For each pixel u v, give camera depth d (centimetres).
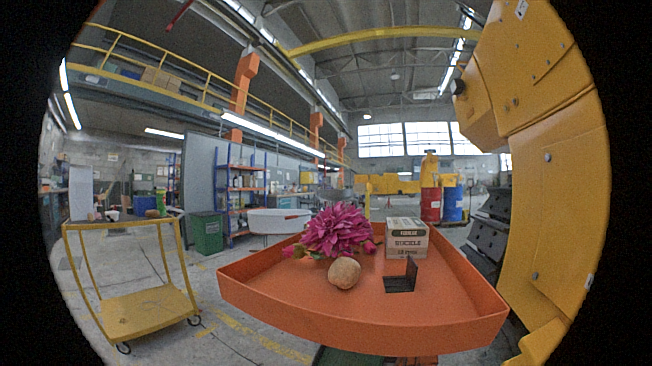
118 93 131.8
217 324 82.2
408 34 461.1
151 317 45.5
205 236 203.4
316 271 28.5
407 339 9.1
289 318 13.3
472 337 6.7
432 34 424.2
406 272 23.8
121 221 45.0
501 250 54.6
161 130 356.7
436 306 14.9
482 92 60.1
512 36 19.9
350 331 11.0
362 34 531.0
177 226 76.1
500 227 57.2
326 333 11.8
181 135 428.1
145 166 391.8
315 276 26.6
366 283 23.7
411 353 8.7
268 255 28.6
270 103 955.2
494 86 47.4
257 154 381.6
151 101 209.7
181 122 326.9
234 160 274.4
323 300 19.7
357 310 17.2
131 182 305.6
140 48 246.6
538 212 26.8
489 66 45.5
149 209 69.8
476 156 1398.6
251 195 354.0
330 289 22.5
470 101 76.8
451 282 19.2
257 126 307.9
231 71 593.9
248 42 470.8
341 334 11.3
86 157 154.3
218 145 278.1
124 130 280.3
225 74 605.6
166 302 67.1
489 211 80.5
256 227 205.2
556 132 16.1
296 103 978.0
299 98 915.9
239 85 453.5
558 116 13.5
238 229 288.2
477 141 90.3
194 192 231.1
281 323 13.6
